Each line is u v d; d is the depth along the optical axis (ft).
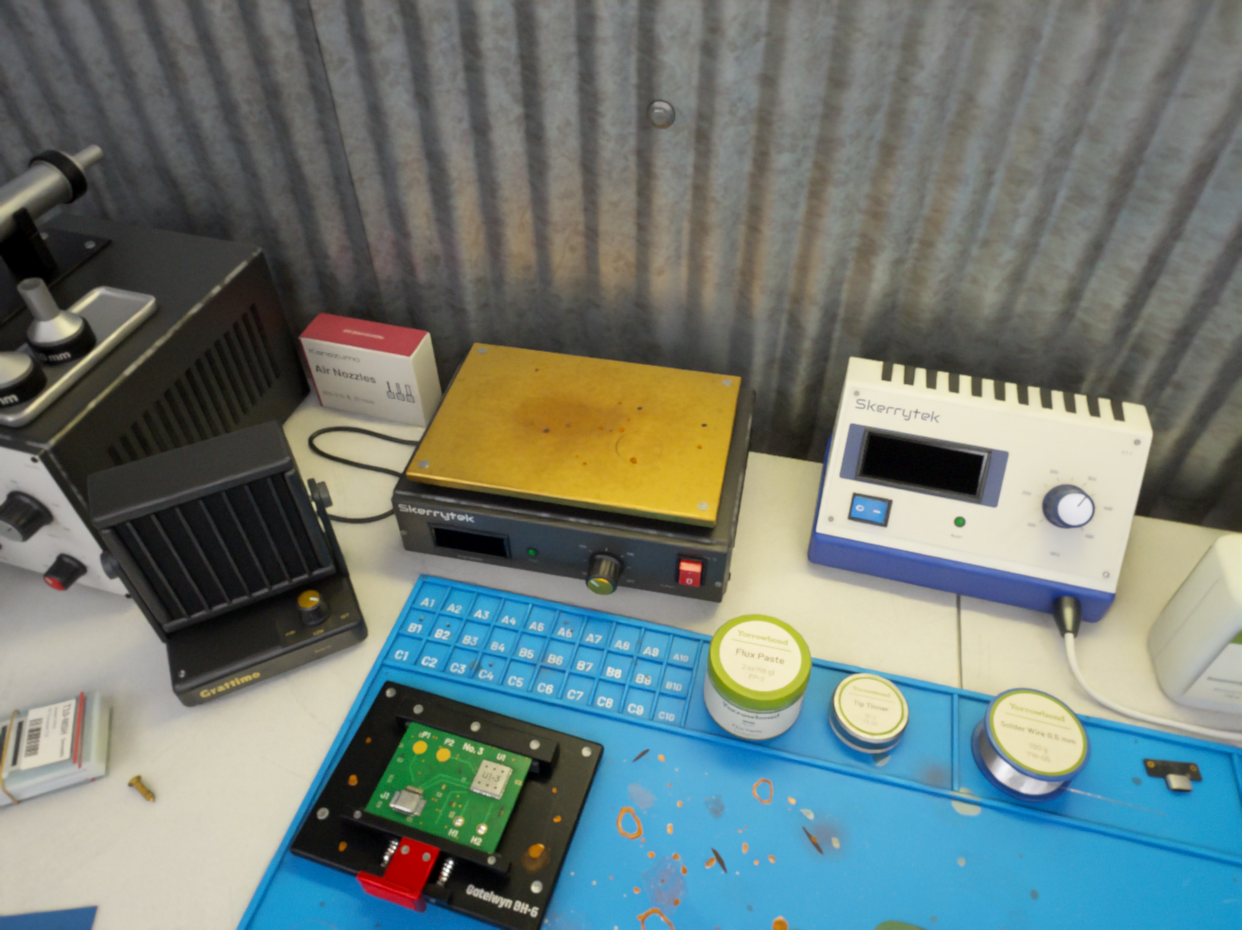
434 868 1.251
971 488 1.545
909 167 1.473
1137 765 1.389
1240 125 1.329
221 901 1.260
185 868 1.292
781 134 1.484
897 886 1.263
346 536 1.731
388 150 1.691
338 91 1.629
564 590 1.638
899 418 1.566
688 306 1.796
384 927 1.228
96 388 1.430
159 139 1.796
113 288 1.587
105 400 1.427
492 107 1.576
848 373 1.603
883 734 1.378
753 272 1.691
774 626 1.417
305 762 1.405
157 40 1.650
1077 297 1.579
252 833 1.327
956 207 1.501
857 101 1.418
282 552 1.439
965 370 1.726
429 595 1.621
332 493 1.810
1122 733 1.427
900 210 1.530
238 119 1.718
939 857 1.291
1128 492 1.496
